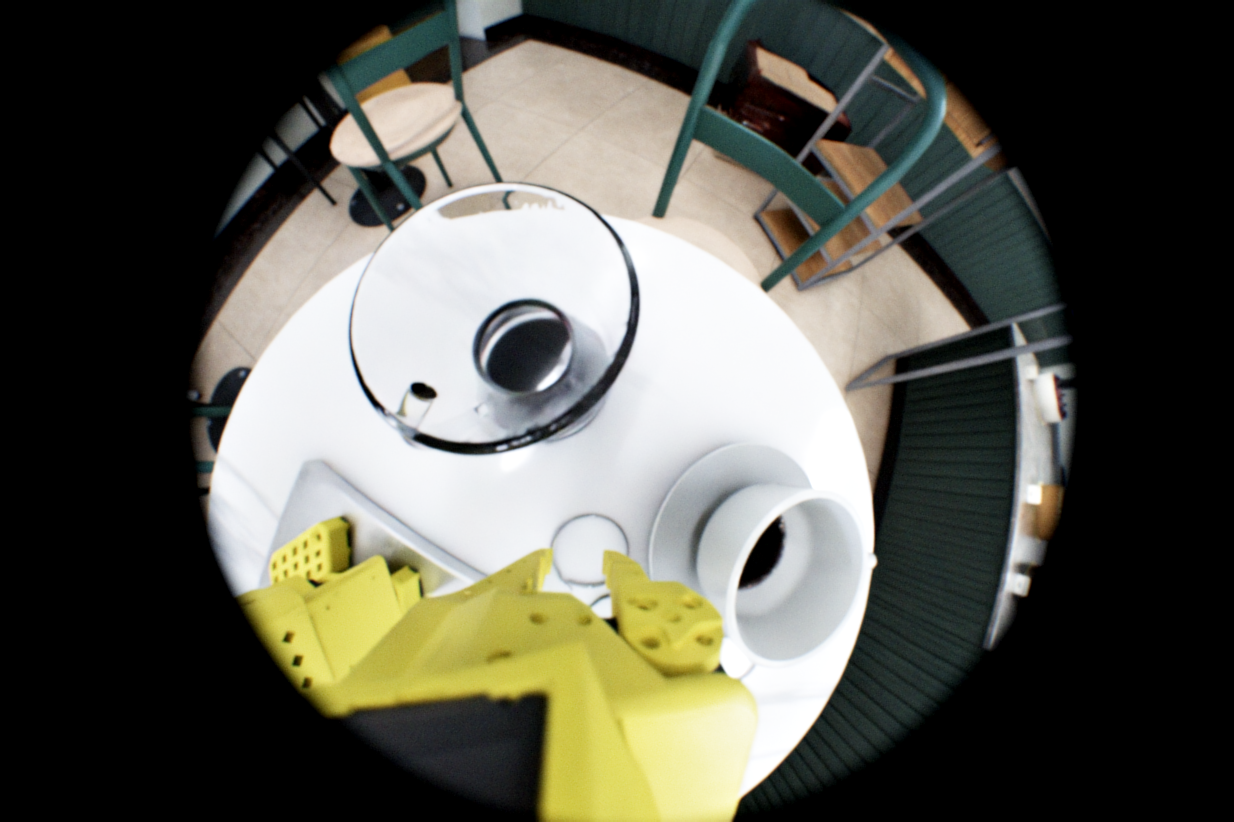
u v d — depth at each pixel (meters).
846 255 0.851
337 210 0.810
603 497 0.158
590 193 1.031
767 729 0.143
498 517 0.145
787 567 0.146
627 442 0.167
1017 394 0.567
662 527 0.145
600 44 1.331
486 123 1.018
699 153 1.210
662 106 1.254
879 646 0.636
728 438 0.179
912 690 0.461
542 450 0.157
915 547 0.722
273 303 0.698
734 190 1.196
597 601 0.144
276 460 0.118
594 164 1.068
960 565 0.553
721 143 0.360
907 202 0.787
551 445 0.158
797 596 0.129
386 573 0.091
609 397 0.169
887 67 0.800
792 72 0.884
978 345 0.768
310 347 0.136
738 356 0.192
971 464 0.661
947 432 0.792
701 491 0.158
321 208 0.796
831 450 0.195
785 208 1.250
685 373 0.182
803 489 0.109
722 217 1.139
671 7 0.993
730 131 0.335
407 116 0.461
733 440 0.180
